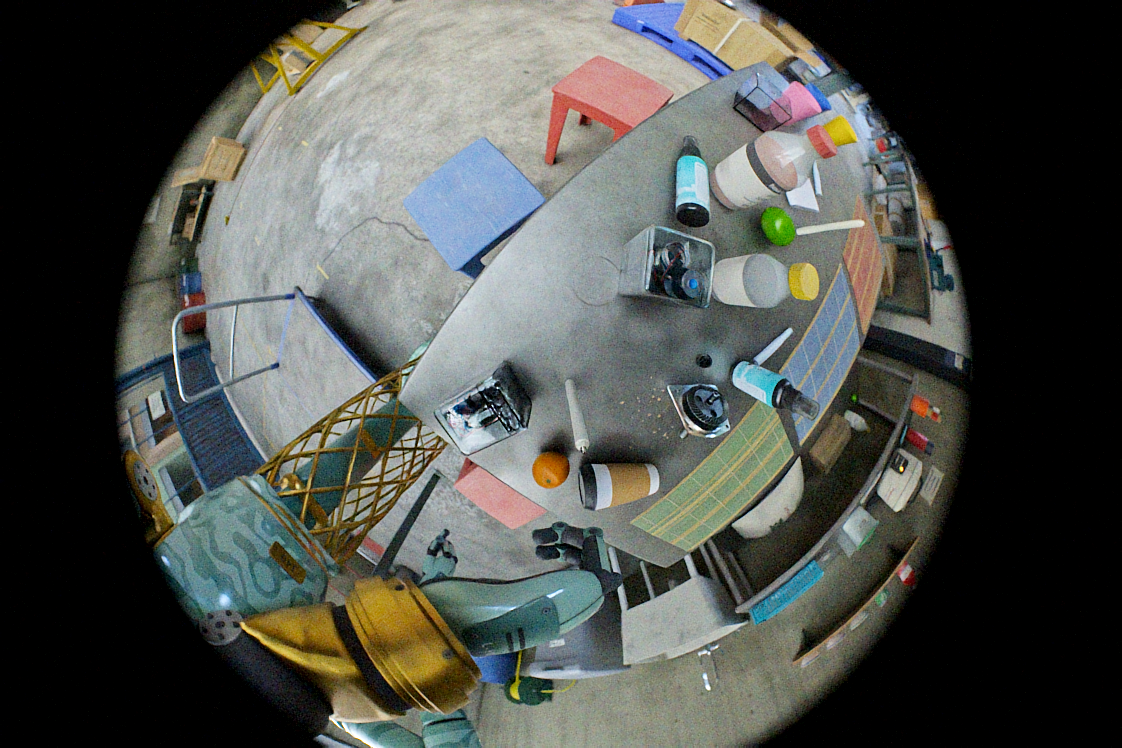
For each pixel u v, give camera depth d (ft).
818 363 0.869
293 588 0.330
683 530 1.230
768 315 0.834
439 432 1.065
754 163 0.395
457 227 1.615
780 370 0.903
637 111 1.193
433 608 0.169
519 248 0.826
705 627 1.674
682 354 0.916
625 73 1.007
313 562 0.527
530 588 0.253
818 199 0.558
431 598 0.193
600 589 0.281
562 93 1.179
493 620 0.194
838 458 2.355
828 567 1.231
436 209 1.565
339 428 3.229
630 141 0.657
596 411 1.002
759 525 2.665
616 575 0.409
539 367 0.956
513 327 0.914
